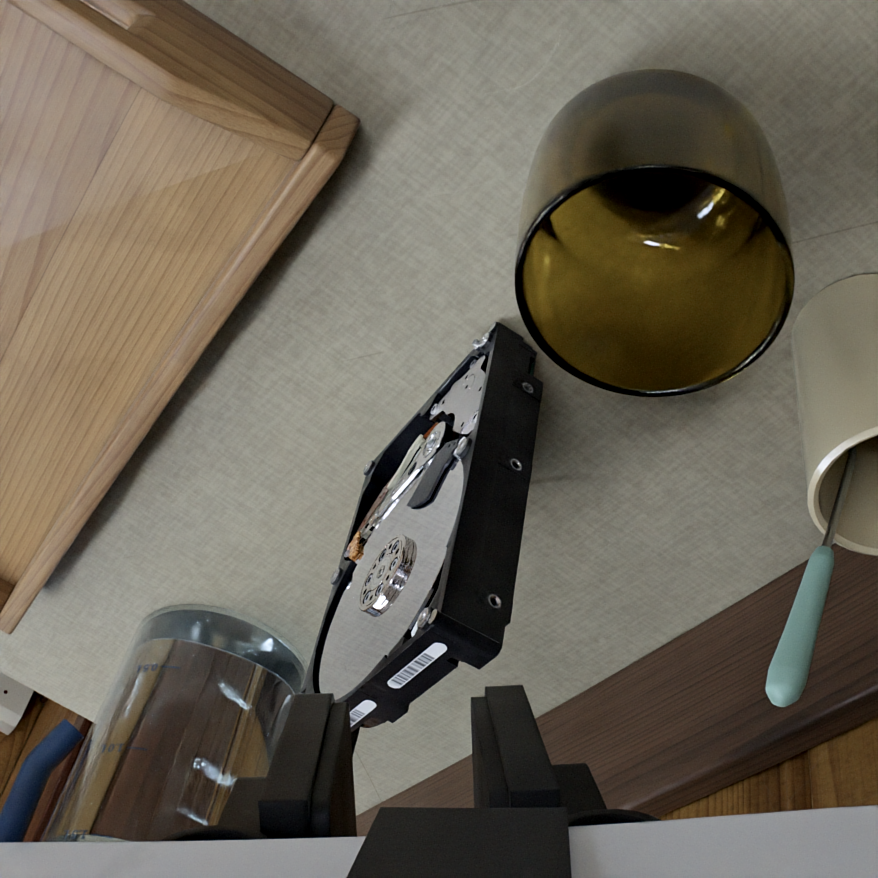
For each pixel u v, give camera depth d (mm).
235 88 327
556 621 523
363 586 378
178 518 518
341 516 497
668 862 63
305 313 422
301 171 342
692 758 454
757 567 476
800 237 363
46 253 410
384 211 385
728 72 328
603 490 459
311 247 400
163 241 398
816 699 412
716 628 492
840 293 364
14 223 403
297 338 431
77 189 388
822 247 364
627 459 445
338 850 67
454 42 338
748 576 480
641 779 474
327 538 509
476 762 133
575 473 455
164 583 556
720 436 429
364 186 379
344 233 394
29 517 524
